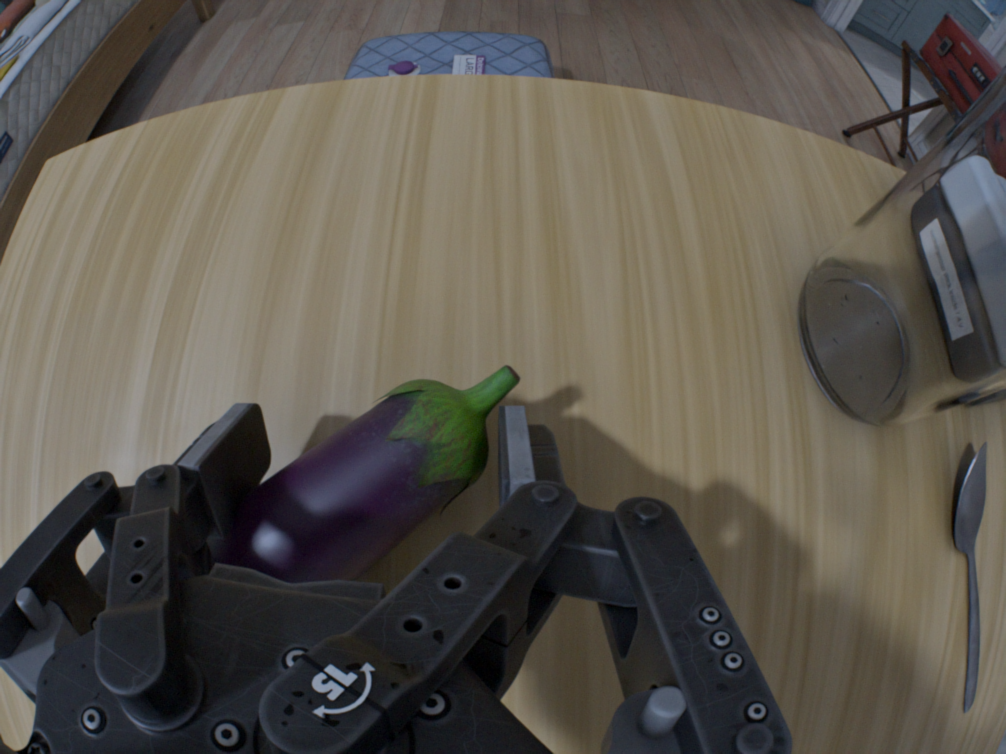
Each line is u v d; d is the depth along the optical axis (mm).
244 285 164
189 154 183
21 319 155
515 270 170
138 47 943
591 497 150
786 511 150
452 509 147
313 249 169
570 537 84
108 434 145
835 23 1495
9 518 128
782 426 159
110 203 175
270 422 151
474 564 64
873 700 127
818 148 204
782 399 162
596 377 161
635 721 51
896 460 157
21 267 164
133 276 164
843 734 123
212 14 1290
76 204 175
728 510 150
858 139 1239
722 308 171
